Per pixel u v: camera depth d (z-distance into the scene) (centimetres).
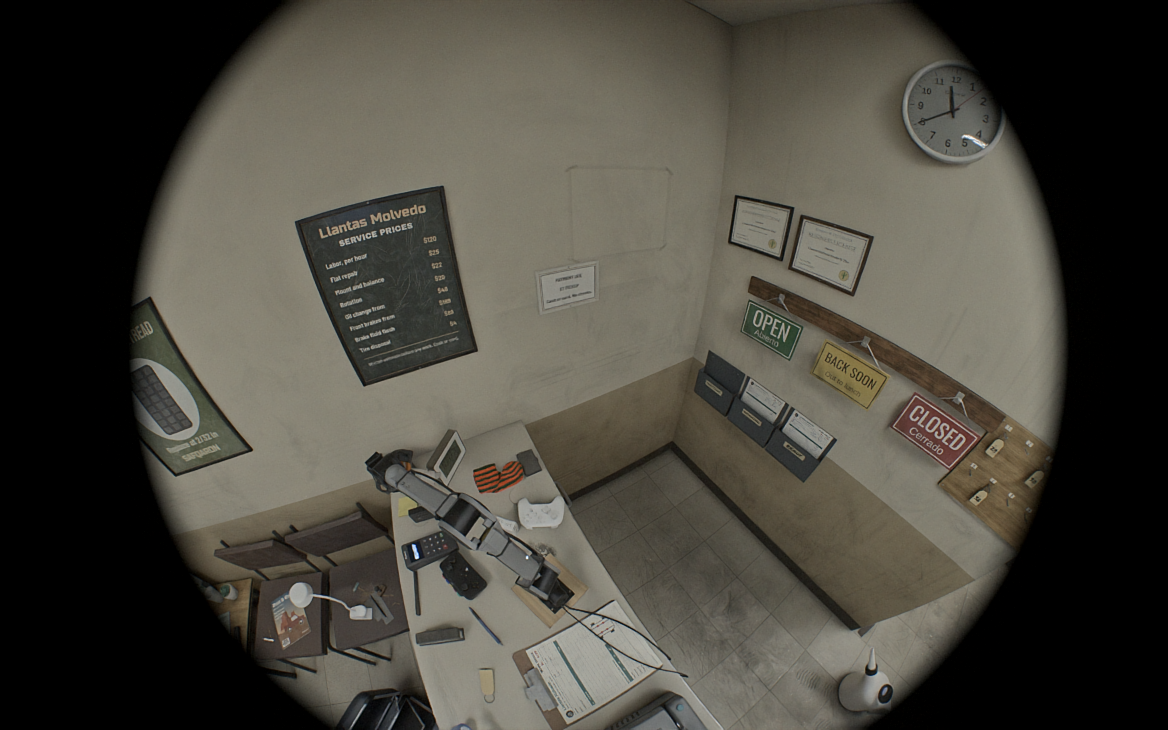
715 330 149.0
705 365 162.5
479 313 91.5
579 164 83.3
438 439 105.7
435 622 54.7
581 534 81.6
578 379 129.8
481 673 45.1
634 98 79.0
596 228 98.1
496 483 93.6
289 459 72.4
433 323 84.0
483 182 72.3
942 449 58.1
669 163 98.6
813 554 116.0
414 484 54.1
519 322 101.0
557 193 85.0
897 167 55.6
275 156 39.4
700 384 163.8
